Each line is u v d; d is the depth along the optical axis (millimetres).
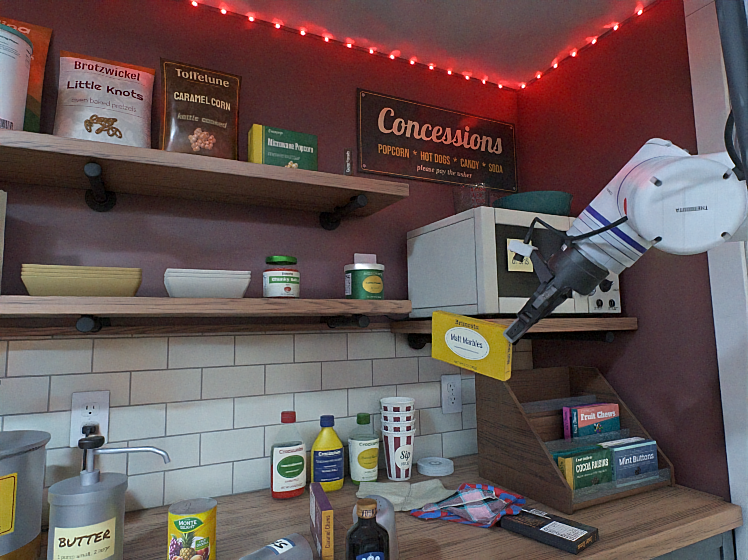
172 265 1137
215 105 1117
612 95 1360
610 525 929
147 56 1162
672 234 488
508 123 1669
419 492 1113
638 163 599
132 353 1070
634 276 1280
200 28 1228
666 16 1225
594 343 1385
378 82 1454
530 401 1337
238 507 1054
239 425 1156
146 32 1167
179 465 1088
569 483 1020
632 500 1057
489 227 1087
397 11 1276
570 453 1074
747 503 1012
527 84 1660
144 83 1124
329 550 793
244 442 1157
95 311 847
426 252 1284
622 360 1304
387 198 1188
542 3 1254
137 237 1110
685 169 470
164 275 1058
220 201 1190
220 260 1188
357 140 1393
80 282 903
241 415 1161
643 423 1244
